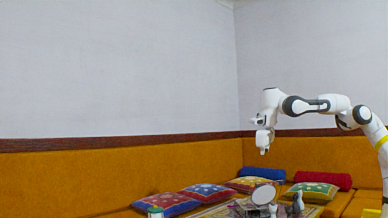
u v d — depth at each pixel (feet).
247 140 9.509
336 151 7.042
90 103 5.898
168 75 7.756
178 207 5.364
